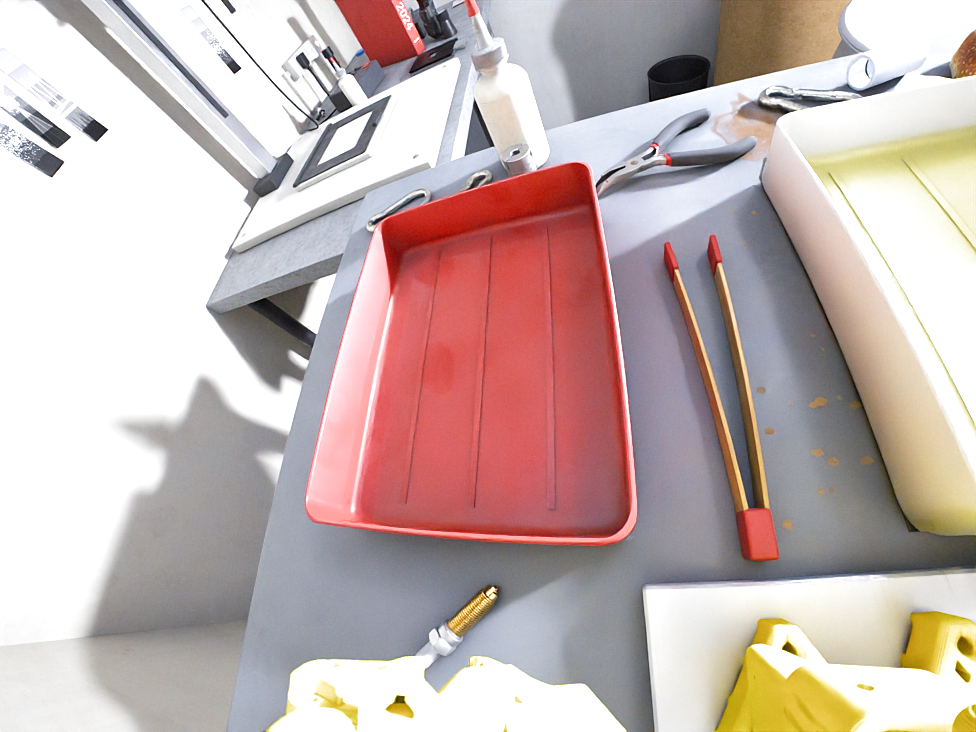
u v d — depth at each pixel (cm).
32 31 43.8
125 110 57.6
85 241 51.9
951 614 9.9
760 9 74.0
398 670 7.2
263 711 19.2
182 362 67.0
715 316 19.6
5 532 39.4
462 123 64.3
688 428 17.7
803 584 12.1
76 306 50.4
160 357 63.0
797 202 17.6
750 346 18.1
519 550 18.4
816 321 17.2
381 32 91.6
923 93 15.5
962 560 11.0
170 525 60.6
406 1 119.6
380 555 21.1
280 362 91.2
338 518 20.4
